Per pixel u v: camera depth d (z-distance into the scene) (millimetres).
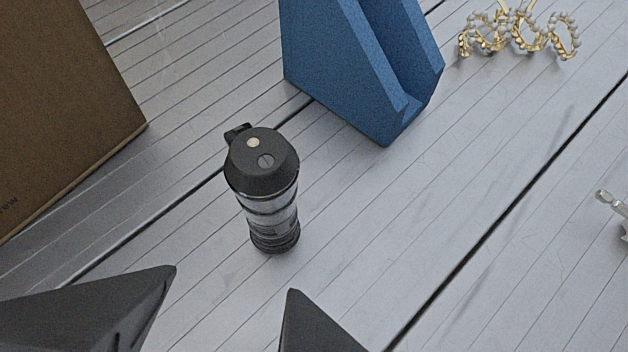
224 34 342
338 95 281
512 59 334
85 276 242
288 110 304
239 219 261
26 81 205
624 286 245
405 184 276
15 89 203
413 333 230
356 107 276
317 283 242
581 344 229
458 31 347
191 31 341
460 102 311
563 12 318
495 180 278
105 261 246
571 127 301
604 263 252
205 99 308
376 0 258
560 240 257
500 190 273
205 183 279
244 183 166
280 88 314
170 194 269
